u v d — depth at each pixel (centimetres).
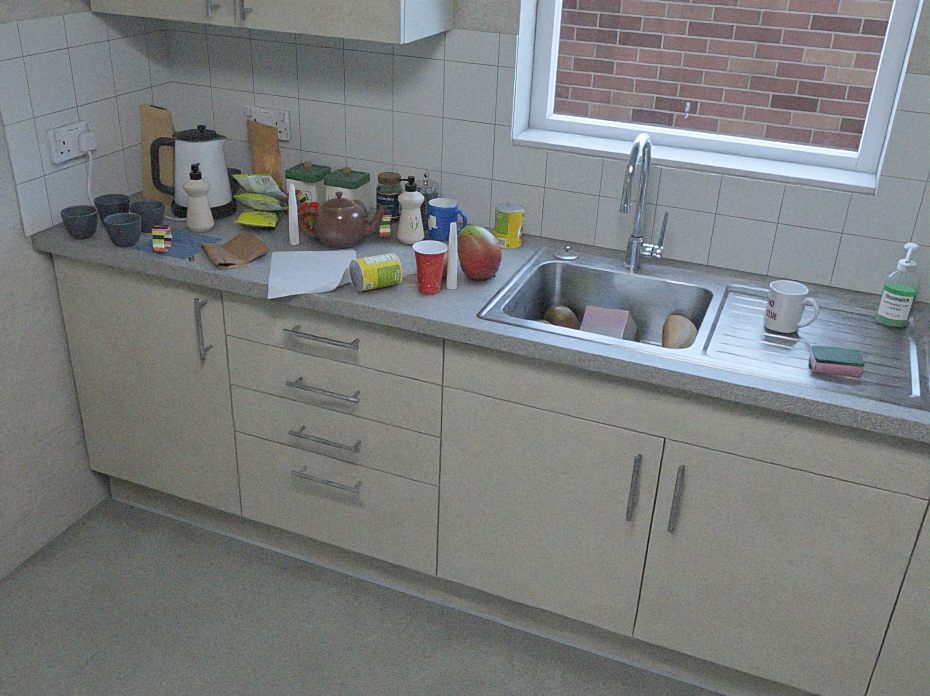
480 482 220.3
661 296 227.5
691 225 233.2
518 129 245.7
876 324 208.2
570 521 214.7
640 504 205.3
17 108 225.9
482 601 245.2
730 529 199.0
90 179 249.4
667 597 213.1
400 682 226.5
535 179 244.3
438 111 246.9
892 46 211.9
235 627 240.9
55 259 244.4
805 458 185.4
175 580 256.0
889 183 211.4
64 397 262.4
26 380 247.7
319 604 249.6
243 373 235.3
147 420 256.9
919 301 219.9
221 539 272.4
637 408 195.5
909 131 205.4
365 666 230.6
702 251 234.9
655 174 231.4
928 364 189.8
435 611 248.8
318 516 246.5
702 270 232.8
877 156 222.7
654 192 233.4
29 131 230.7
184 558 264.3
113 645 233.9
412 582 252.4
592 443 203.5
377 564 254.7
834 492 186.1
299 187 258.8
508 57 233.4
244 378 235.9
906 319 205.1
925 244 213.8
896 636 194.2
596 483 207.5
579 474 208.3
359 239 238.2
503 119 240.8
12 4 219.4
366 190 259.3
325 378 225.4
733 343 196.9
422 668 230.7
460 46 237.1
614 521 209.9
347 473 235.8
